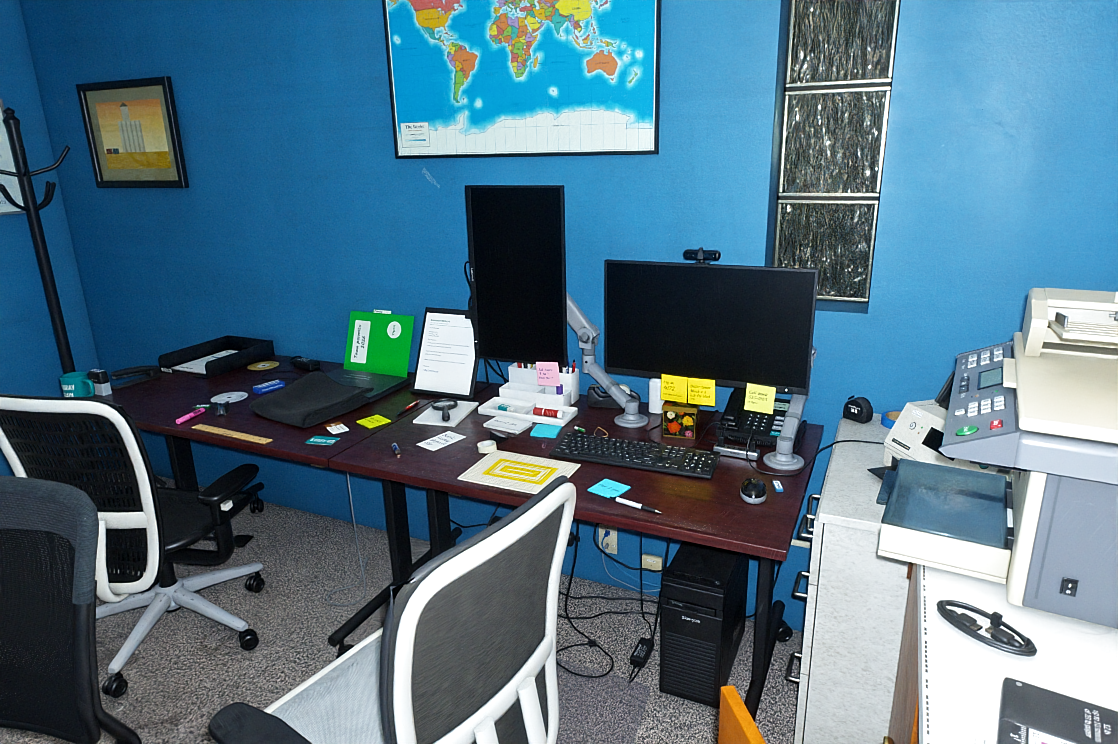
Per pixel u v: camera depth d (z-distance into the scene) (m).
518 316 2.248
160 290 3.299
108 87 3.042
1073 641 0.974
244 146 2.851
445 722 1.214
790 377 1.942
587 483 1.839
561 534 1.380
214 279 3.130
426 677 1.148
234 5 2.683
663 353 2.077
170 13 2.823
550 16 2.189
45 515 1.293
